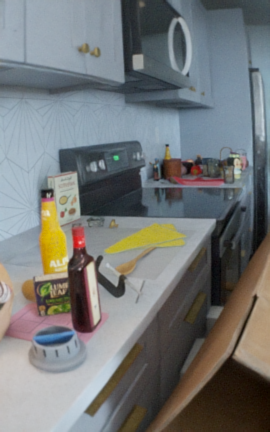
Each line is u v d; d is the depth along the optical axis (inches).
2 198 47.96
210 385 33.88
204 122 127.61
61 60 37.42
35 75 42.82
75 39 39.75
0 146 47.15
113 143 74.24
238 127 123.89
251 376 37.34
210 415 30.06
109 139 78.58
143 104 97.72
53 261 28.24
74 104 64.71
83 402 17.64
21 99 50.71
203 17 112.91
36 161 55.00
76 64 40.38
